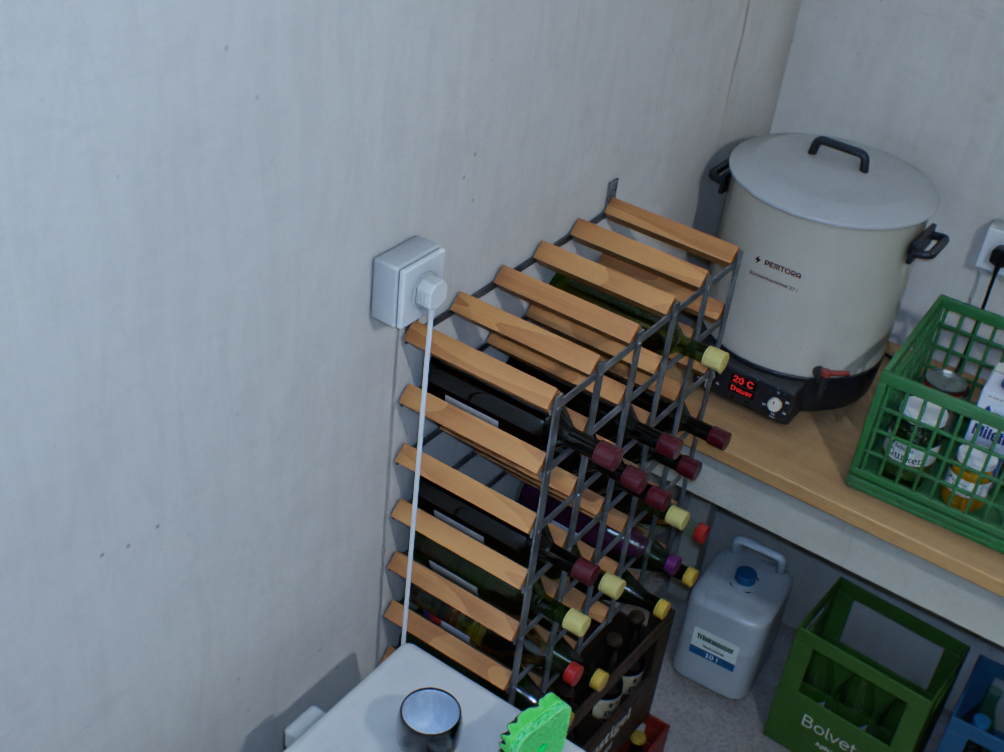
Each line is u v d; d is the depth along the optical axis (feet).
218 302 4.381
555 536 6.004
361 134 4.675
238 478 4.912
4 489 3.891
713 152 7.716
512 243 6.015
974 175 7.755
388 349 5.459
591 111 6.143
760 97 8.009
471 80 5.145
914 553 6.827
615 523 6.676
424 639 6.333
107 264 3.868
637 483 5.768
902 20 7.613
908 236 7.013
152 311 4.121
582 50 5.820
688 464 6.459
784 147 7.405
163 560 4.722
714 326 6.537
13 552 4.036
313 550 5.622
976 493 6.845
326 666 6.187
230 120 4.063
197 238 4.159
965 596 6.909
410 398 5.657
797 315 7.199
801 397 7.442
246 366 4.663
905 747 8.410
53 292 3.732
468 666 6.215
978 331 8.167
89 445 4.130
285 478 5.192
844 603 9.099
